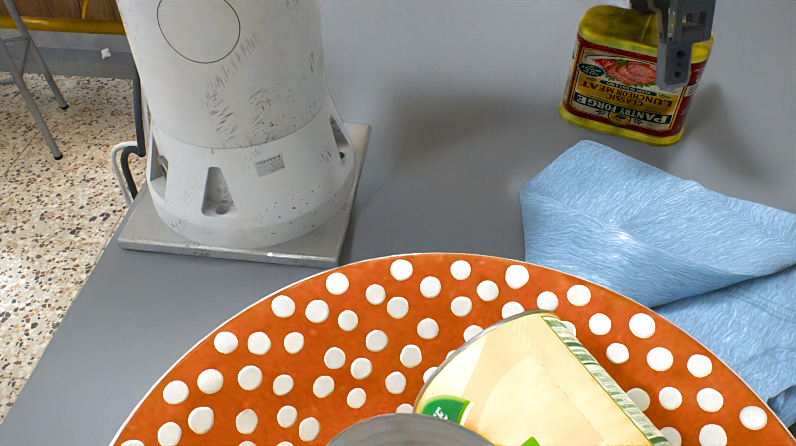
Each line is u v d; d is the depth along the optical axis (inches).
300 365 12.01
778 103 22.74
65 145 78.32
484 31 26.26
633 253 14.84
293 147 16.46
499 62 24.63
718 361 11.06
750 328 14.64
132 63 90.21
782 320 14.74
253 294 16.84
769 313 14.89
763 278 15.68
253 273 17.33
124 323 16.20
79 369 15.28
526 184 18.26
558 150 20.94
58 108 83.63
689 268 14.63
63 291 62.62
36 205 71.00
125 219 18.77
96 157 76.73
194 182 16.47
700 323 14.84
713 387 10.92
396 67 24.40
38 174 74.61
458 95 23.11
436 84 23.60
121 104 84.23
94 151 77.52
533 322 10.16
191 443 10.68
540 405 9.16
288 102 15.65
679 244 16.80
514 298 12.48
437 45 25.50
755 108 22.53
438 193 19.52
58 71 88.58
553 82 23.68
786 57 24.84
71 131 80.24
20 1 88.71
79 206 70.89
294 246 17.44
